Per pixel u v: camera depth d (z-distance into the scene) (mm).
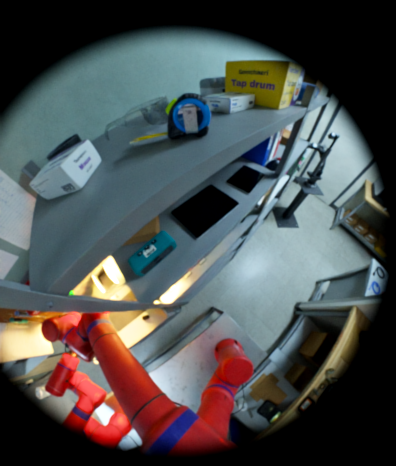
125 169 167
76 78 179
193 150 156
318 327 962
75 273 121
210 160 147
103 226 124
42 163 271
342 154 1082
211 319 1507
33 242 150
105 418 539
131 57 204
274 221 1904
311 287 1331
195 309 1606
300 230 1725
